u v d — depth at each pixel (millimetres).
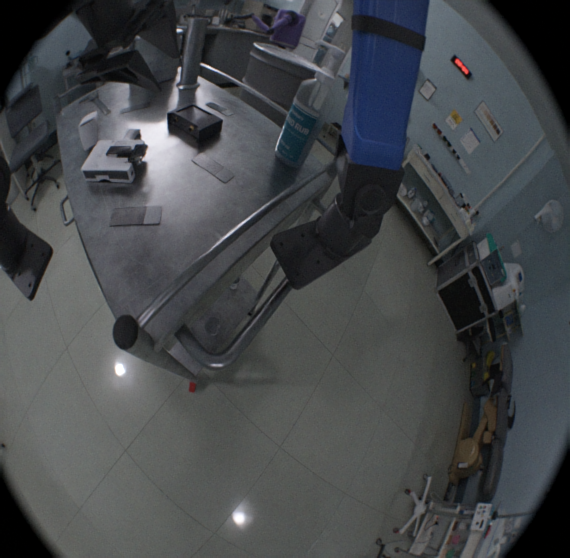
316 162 388
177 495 617
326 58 3771
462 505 550
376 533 782
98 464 492
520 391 1005
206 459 754
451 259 2090
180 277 156
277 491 795
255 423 913
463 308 1830
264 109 1257
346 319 1364
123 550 301
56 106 160
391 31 60
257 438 884
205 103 349
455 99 1138
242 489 747
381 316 1516
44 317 577
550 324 771
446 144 1572
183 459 712
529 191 802
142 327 132
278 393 1015
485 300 1528
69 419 495
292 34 1321
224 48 1537
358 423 1102
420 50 63
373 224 204
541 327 959
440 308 2050
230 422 872
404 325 1603
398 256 1973
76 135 194
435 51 915
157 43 122
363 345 1339
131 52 85
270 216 278
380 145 137
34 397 387
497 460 670
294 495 808
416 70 78
